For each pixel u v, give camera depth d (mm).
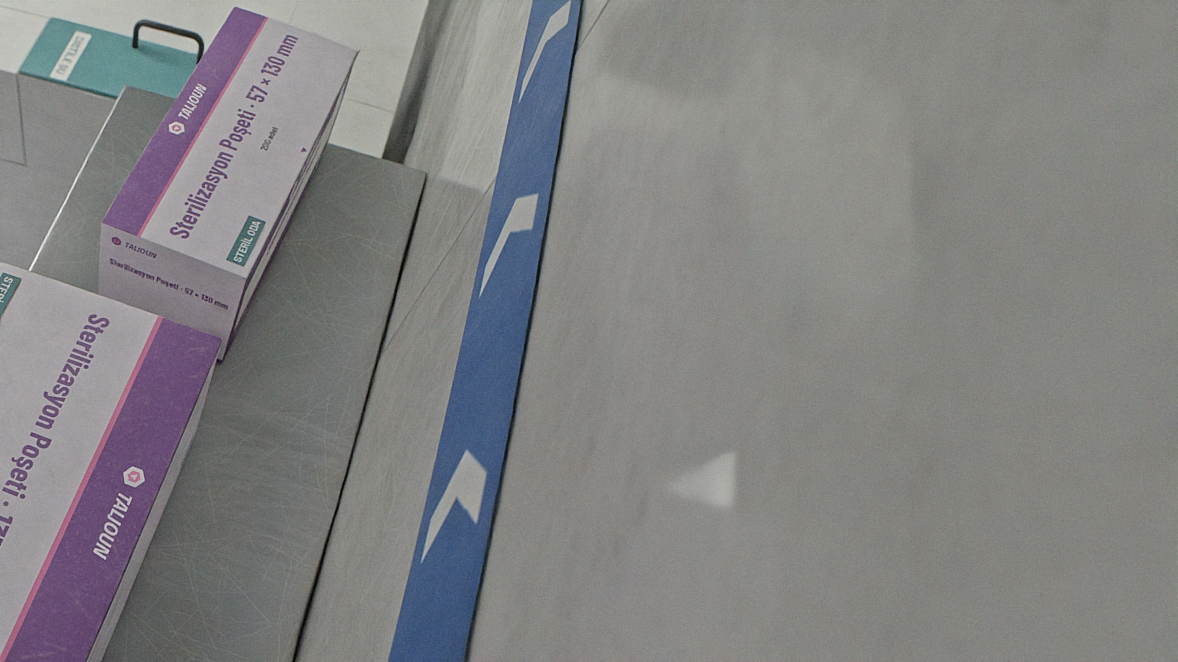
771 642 113
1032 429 83
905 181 114
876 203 119
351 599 394
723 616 126
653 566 150
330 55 531
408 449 384
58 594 371
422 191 622
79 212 603
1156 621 66
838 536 107
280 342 563
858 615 99
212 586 498
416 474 353
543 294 265
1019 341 88
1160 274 74
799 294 132
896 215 114
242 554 506
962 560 87
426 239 531
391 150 1013
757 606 119
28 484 391
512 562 218
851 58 136
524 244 300
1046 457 81
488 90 484
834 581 105
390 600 325
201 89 516
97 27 816
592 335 214
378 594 347
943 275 102
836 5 146
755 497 127
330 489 523
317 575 509
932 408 98
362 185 618
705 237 170
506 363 275
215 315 506
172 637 486
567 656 171
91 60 792
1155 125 79
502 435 255
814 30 151
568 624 176
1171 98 78
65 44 800
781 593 114
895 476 100
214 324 515
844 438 112
